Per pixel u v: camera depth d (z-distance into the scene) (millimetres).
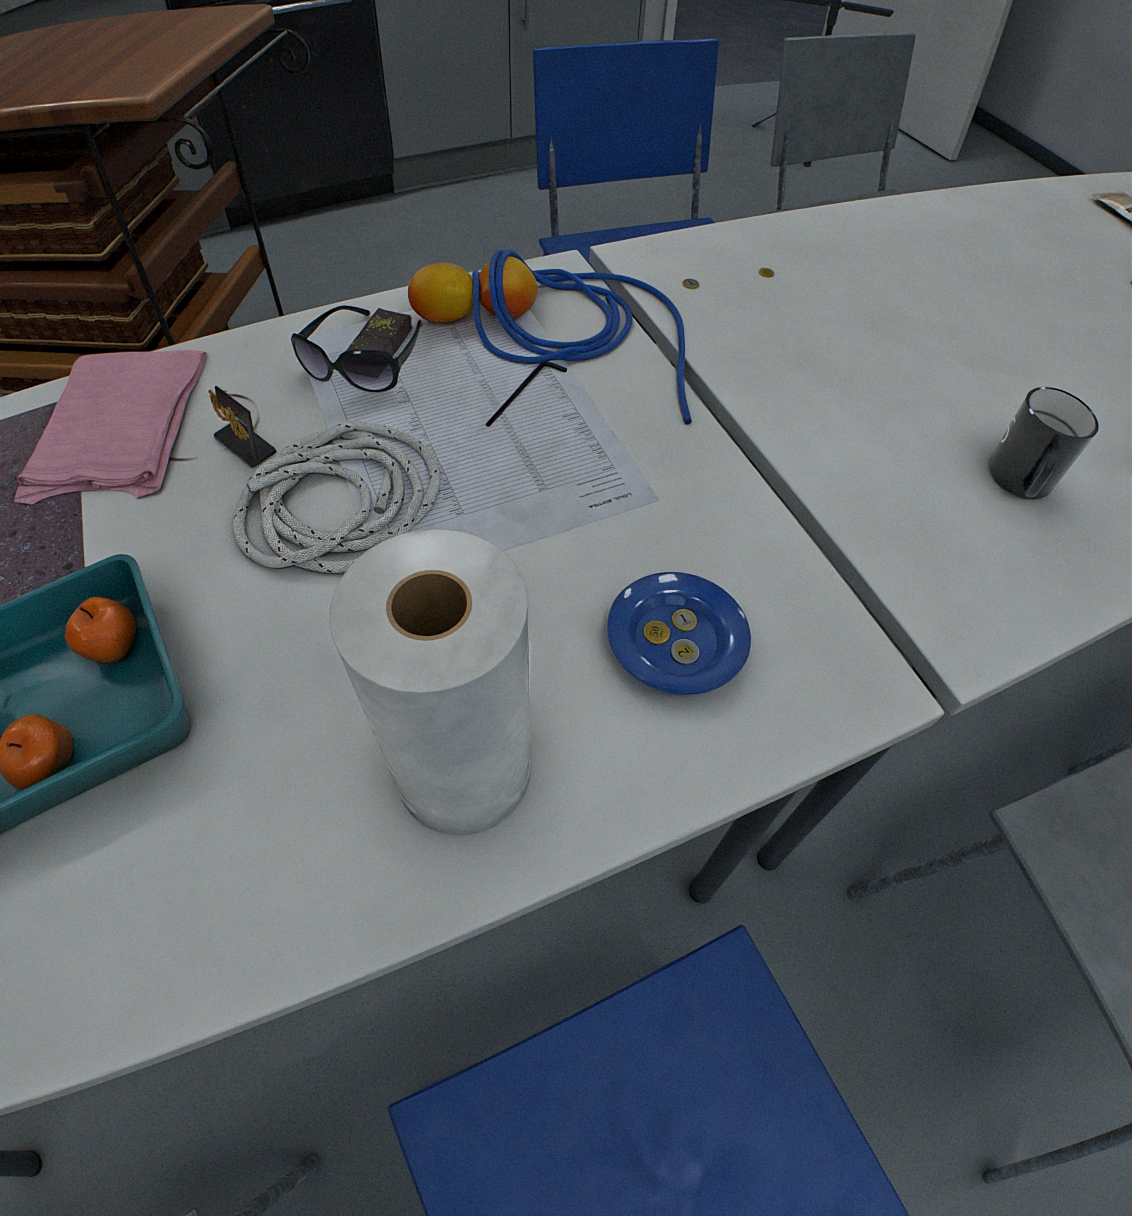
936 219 1142
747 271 1018
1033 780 1389
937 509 771
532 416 832
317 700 625
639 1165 667
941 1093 1084
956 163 2963
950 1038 1130
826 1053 1120
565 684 641
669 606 684
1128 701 1492
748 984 763
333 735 608
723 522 751
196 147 2148
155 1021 481
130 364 853
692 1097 702
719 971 770
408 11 2090
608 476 783
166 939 512
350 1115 1056
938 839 1321
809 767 603
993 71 3079
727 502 767
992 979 1182
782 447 816
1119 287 1064
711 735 617
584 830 569
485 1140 676
